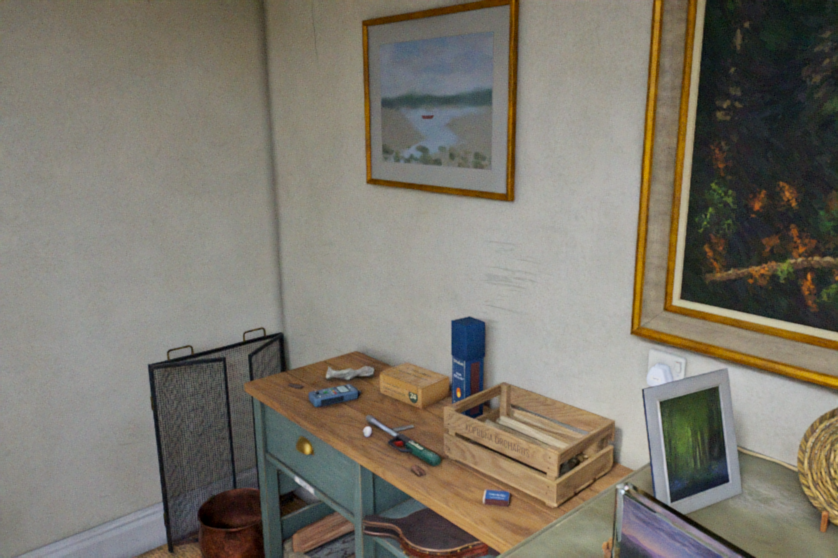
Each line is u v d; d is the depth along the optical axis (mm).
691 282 1433
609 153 1551
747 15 1262
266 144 2667
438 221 2025
